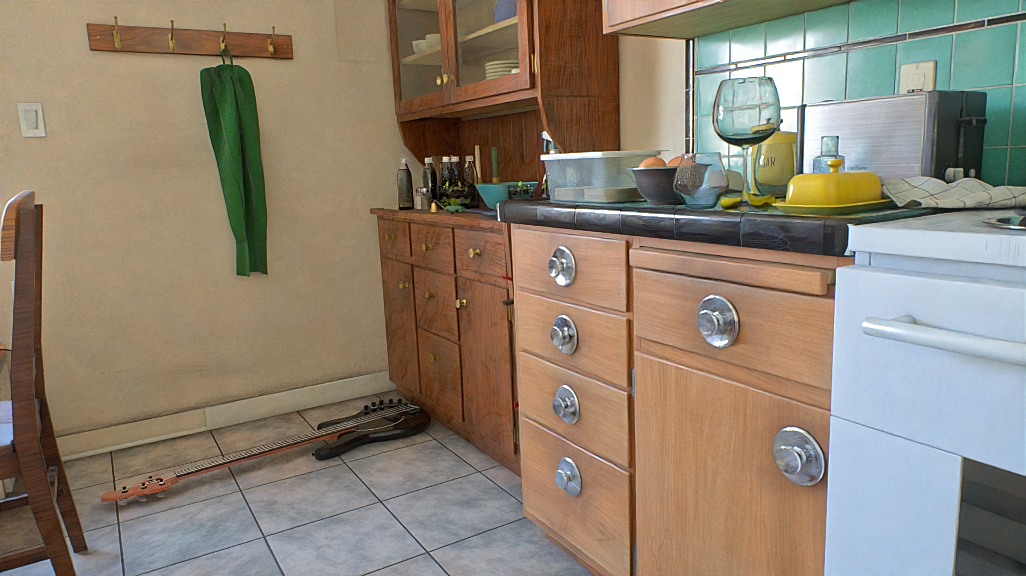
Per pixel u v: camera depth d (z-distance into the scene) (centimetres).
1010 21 126.1
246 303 281.4
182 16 256.5
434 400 267.4
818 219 95.4
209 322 274.9
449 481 224.7
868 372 87.0
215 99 259.0
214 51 261.9
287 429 275.6
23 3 231.5
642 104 211.5
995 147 130.9
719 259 111.6
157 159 258.1
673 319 124.4
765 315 107.0
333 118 290.5
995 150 130.9
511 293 201.0
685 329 122.1
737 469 115.9
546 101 205.3
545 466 168.7
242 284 279.7
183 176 263.4
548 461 167.2
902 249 84.3
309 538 193.4
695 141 194.1
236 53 266.0
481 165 298.0
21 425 150.6
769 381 109.3
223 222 273.0
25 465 151.9
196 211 267.3
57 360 249.4
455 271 238.9
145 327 263.1
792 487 106.8
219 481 231.6
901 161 119.0
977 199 102.2
